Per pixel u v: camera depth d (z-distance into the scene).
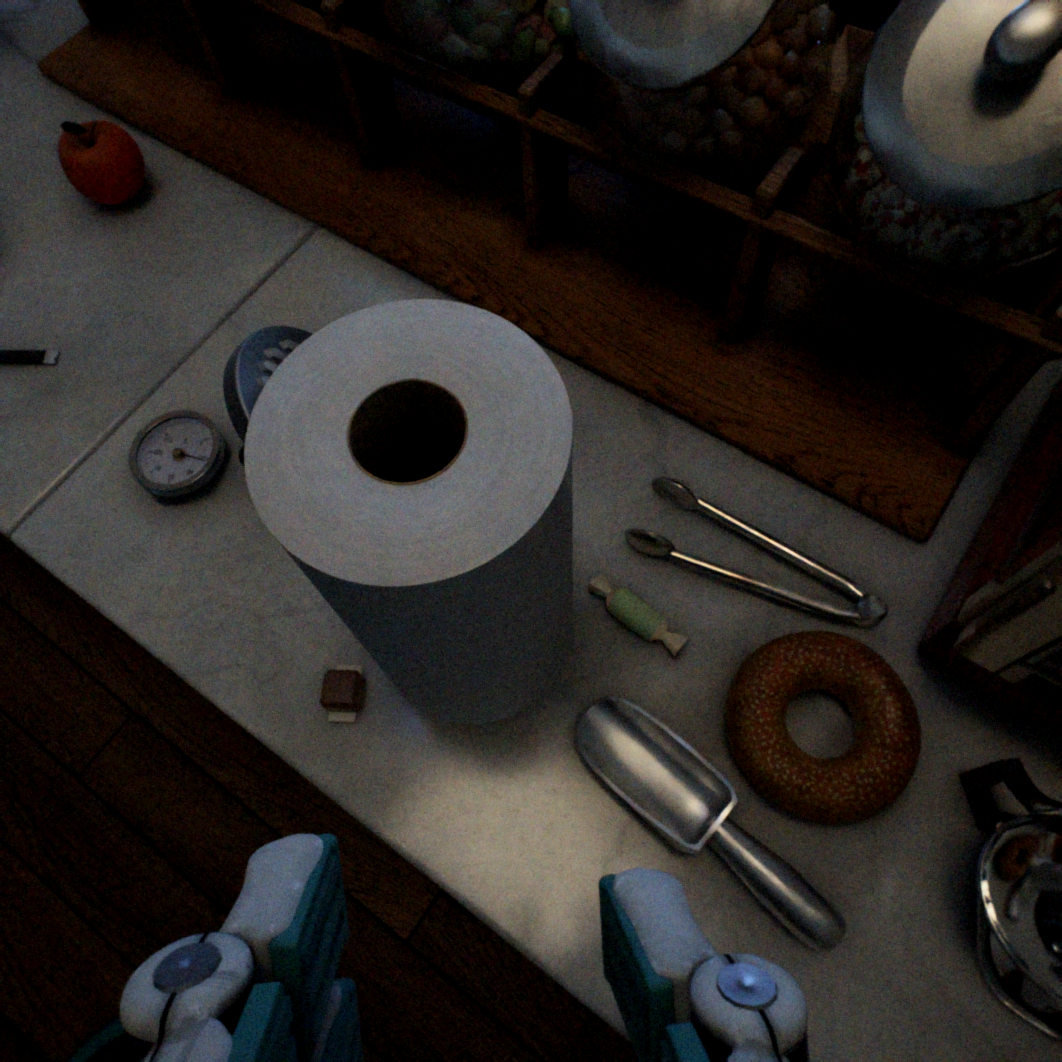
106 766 1.396
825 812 0.425
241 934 0.108
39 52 0.777
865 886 0.433
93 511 0.565
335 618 0.519
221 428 0.587
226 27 0.679
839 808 0.423
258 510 0.292
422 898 1.273
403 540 0.283
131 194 0.673
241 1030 0.092
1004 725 0.463
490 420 0.302
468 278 0.614
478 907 0.442
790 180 0.464
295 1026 0.108
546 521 0.293
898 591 0.500
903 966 0.418
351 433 0.306
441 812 0.464
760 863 0.417
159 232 0.674
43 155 0.721
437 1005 1.210
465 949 1.239
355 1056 0.131
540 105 0.516
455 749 0.478
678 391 0.558
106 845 1.341
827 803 0.423
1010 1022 0.408
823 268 0.594
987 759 0.456
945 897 0.429
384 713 0.490
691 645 0.495
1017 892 0.356
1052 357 0.441
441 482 0.292
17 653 1.495
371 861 1.301
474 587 0.291
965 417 0.512
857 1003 0.412
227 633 0.520
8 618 1.526
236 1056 0.089
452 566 0.278
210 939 0.106
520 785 0.467
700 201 0.485
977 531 0.513
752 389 0.555
